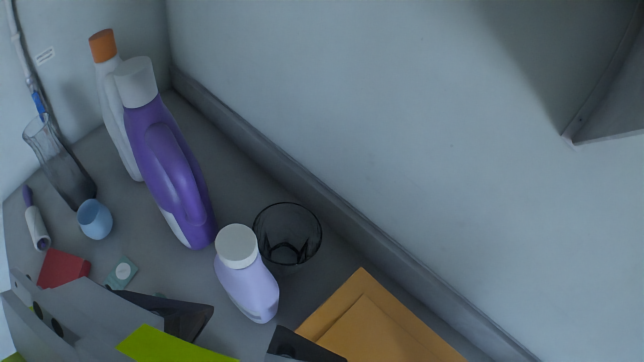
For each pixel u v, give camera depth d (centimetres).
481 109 20.6
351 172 37.9
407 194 32.8
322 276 41.7
